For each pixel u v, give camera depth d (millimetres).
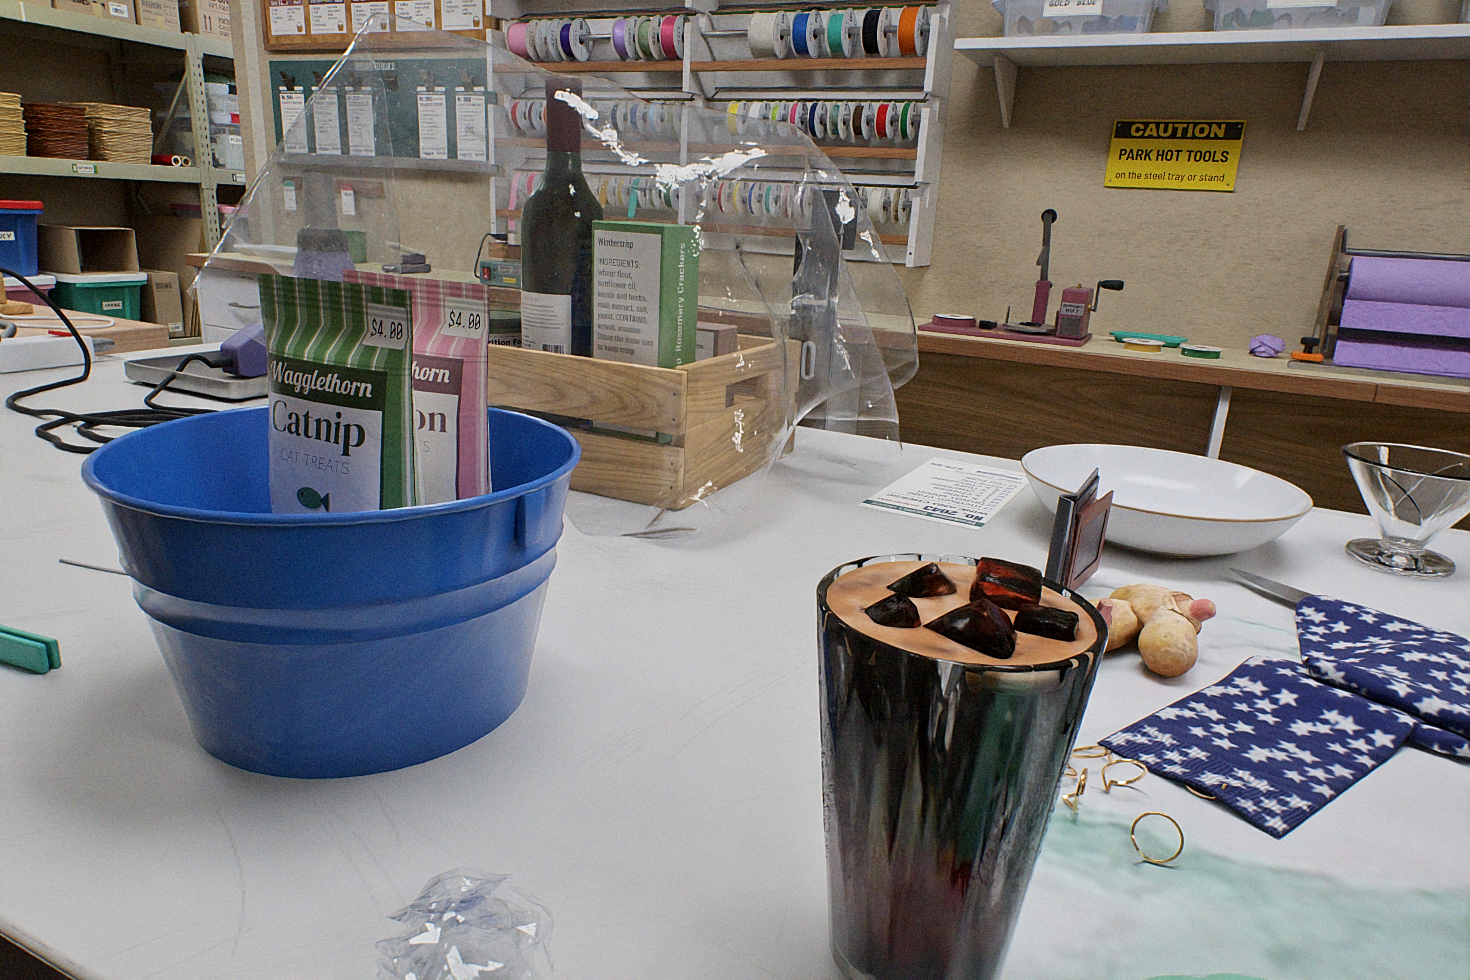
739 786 426
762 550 719
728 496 847
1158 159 2081
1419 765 470
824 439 1076
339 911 341
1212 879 379
